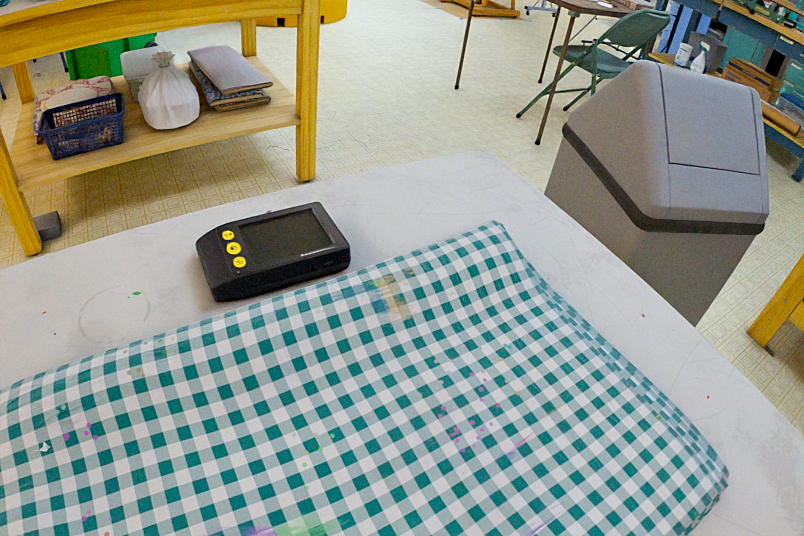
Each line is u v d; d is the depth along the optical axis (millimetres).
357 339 366
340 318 368
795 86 3851
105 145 1396
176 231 456
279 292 417
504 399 355
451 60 3155
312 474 294
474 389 359
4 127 1976
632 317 452
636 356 415
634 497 302
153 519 253
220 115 1625
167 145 1444
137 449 280
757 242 2040
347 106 2395
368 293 386
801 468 338
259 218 445
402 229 502
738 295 1712
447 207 541
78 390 276
